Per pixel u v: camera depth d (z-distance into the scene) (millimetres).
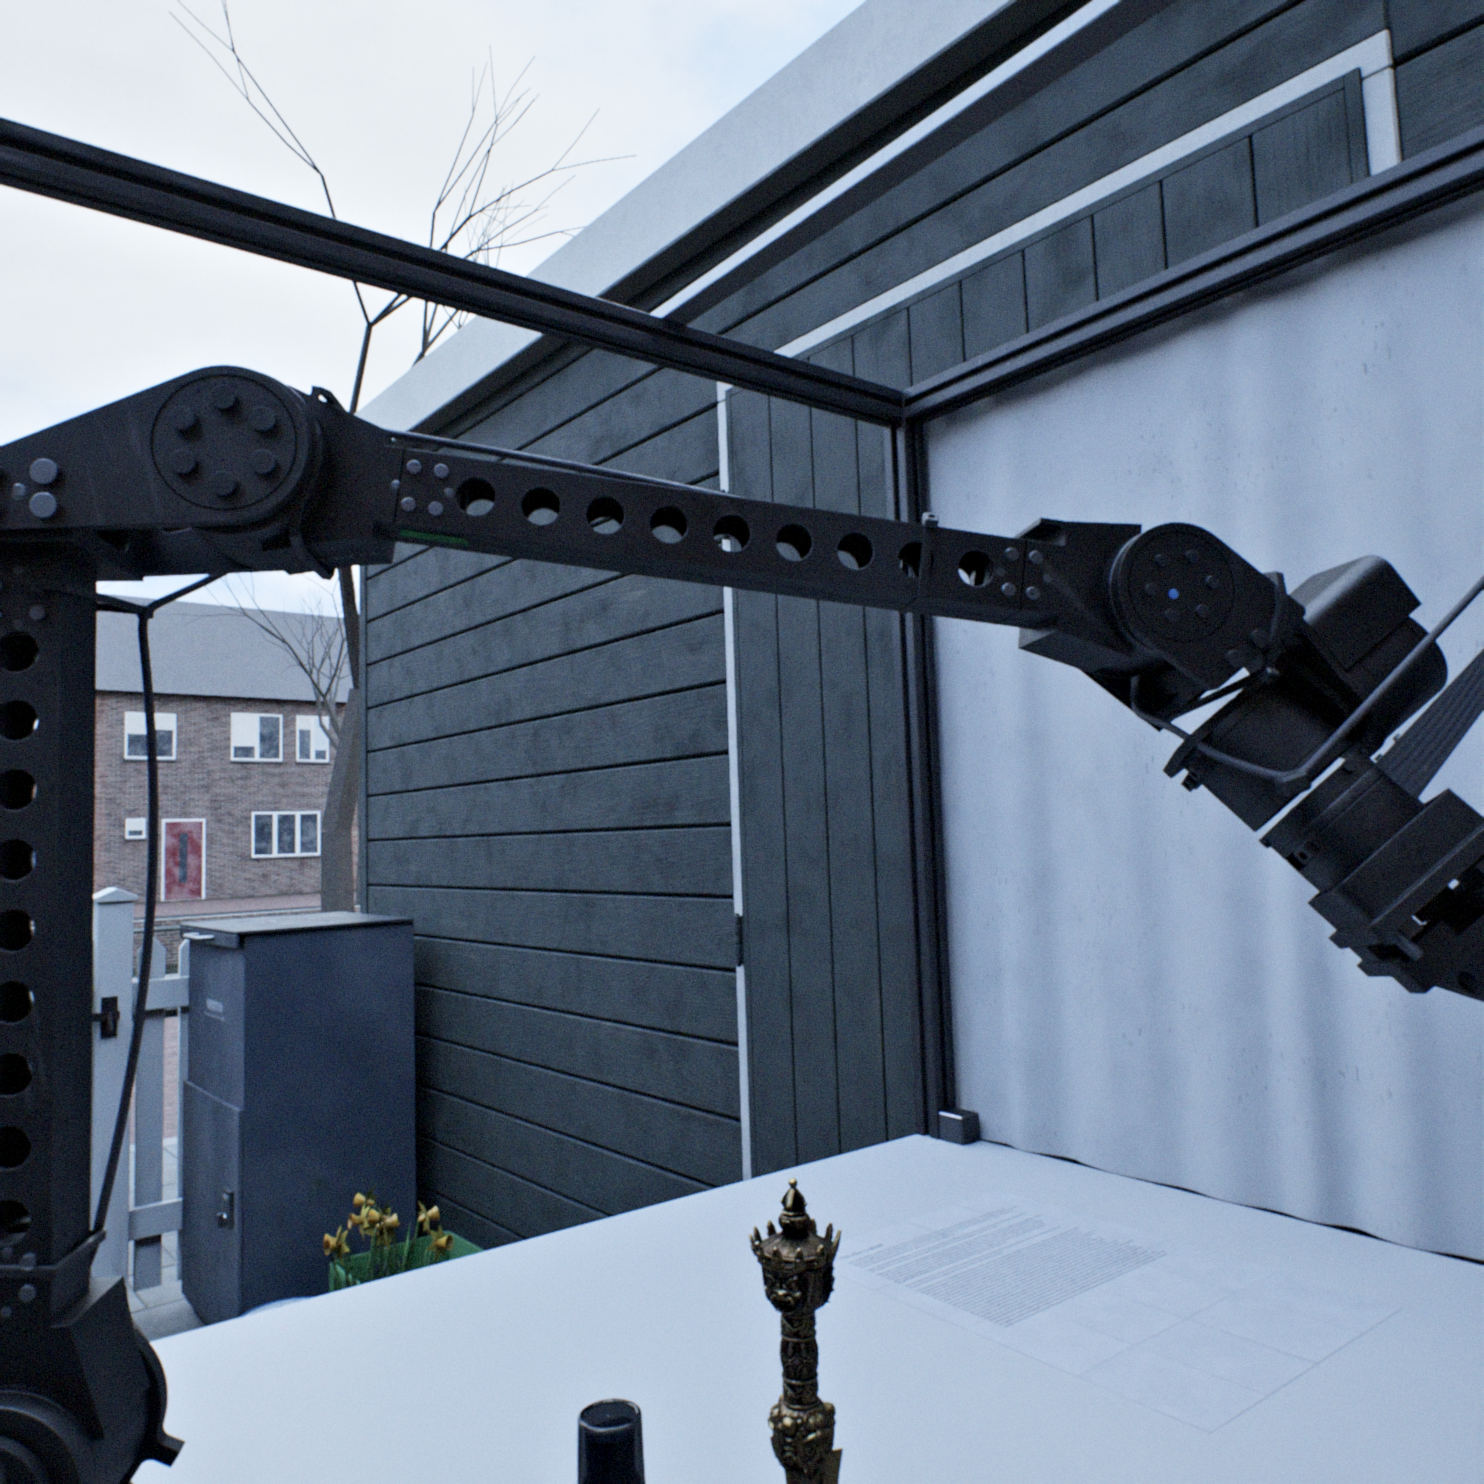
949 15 1650
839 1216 1183
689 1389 824
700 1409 794
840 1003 1843
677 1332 919
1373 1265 1009
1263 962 1175
